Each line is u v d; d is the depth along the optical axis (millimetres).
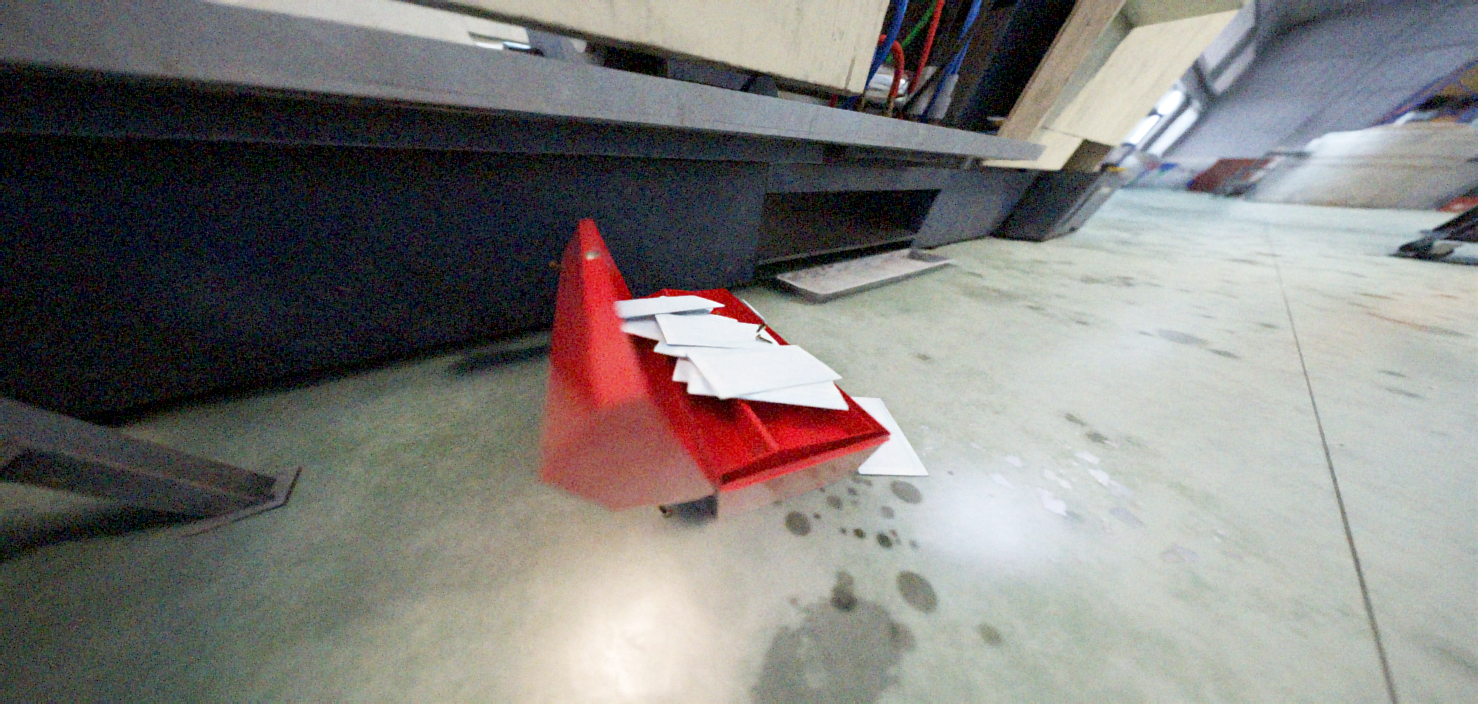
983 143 772
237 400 481
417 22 1692
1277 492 398
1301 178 5513
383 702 223
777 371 344
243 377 480
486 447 419
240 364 468
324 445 413
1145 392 574
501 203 504
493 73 274
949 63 622
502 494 362
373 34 230
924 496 377
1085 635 268
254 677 231
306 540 313
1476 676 253
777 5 366
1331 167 5255
